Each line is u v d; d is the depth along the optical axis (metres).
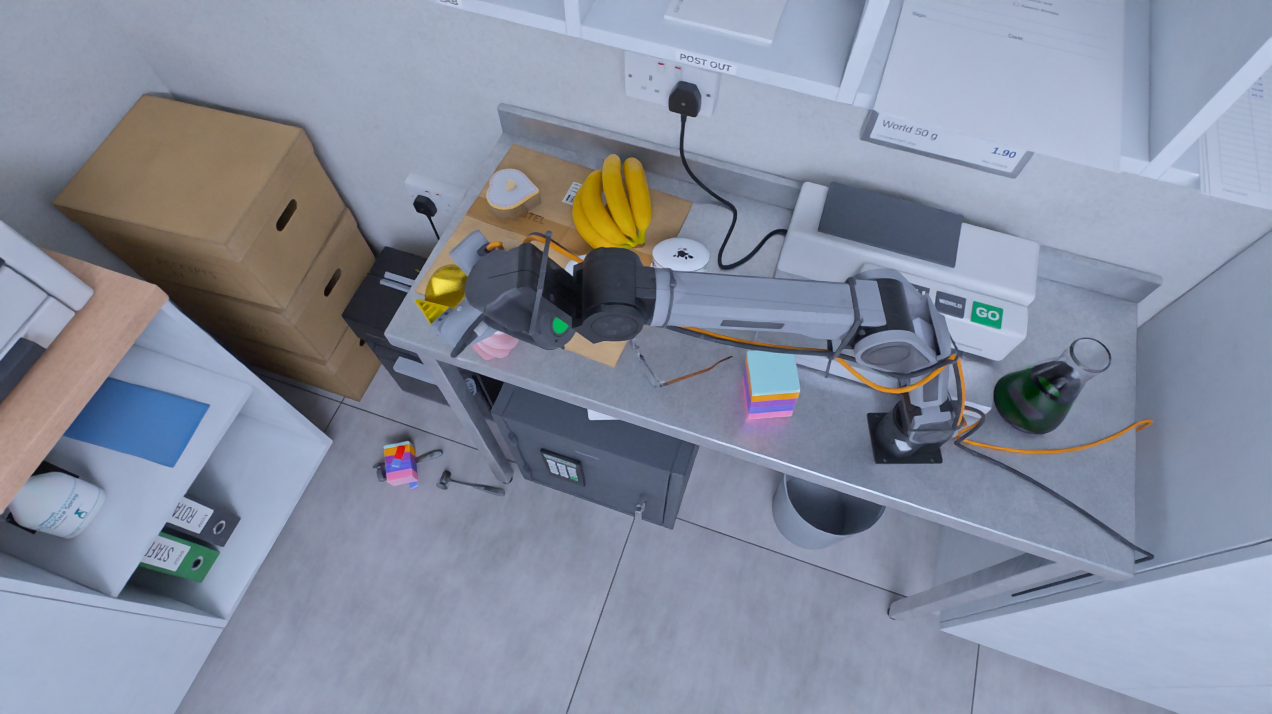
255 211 1.382
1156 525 1.002
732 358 1.083
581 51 1.093
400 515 1.861
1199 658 1.198
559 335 0.664
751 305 0.633
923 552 1.828
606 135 1.217
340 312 1.782
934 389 0.799
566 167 1.255
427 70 1.250
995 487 0.991
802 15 0.682
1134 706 1.664
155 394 1.468
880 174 1.106
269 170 1.408
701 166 1.199
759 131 1.113
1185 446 0.993
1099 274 1.108
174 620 1.459
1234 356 0.950
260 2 1.243
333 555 1.811
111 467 1.399
